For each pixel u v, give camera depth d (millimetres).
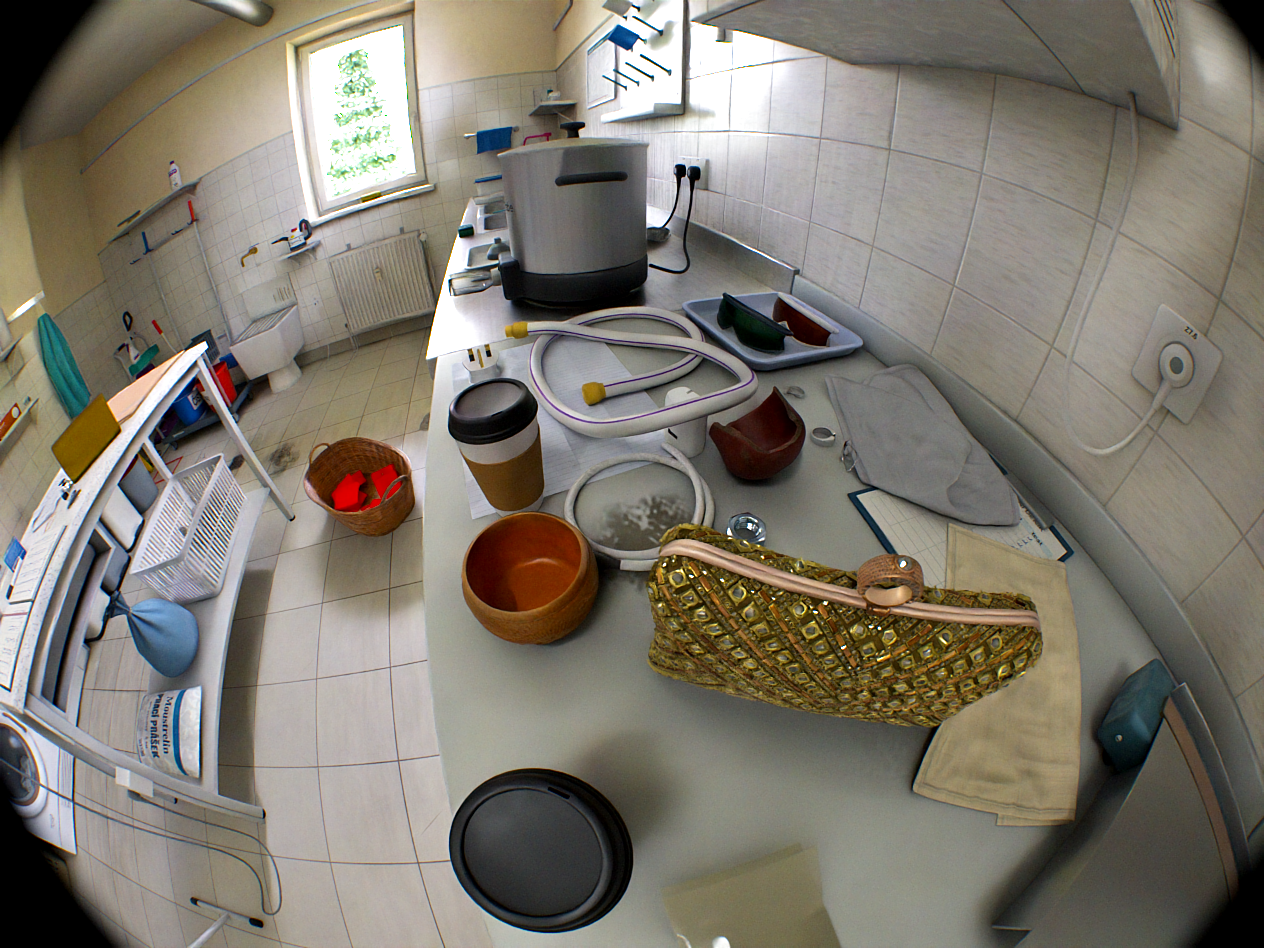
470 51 1617
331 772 737
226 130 1118
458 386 484
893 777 181
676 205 992
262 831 511
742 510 344
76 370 739
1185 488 172
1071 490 302
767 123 602
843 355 550
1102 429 265
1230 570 113
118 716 472
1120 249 190
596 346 553
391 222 2193
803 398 468
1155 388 192
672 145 954
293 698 871
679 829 171
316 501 1259
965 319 408
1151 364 191
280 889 391
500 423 257
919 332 484
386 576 1260
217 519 954
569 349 548
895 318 517
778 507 346
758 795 184
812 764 195
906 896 120
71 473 312
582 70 1451
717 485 365
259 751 701
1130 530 240
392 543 1366
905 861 138
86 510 311
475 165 2183
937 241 405
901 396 449
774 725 216
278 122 1326
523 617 214
